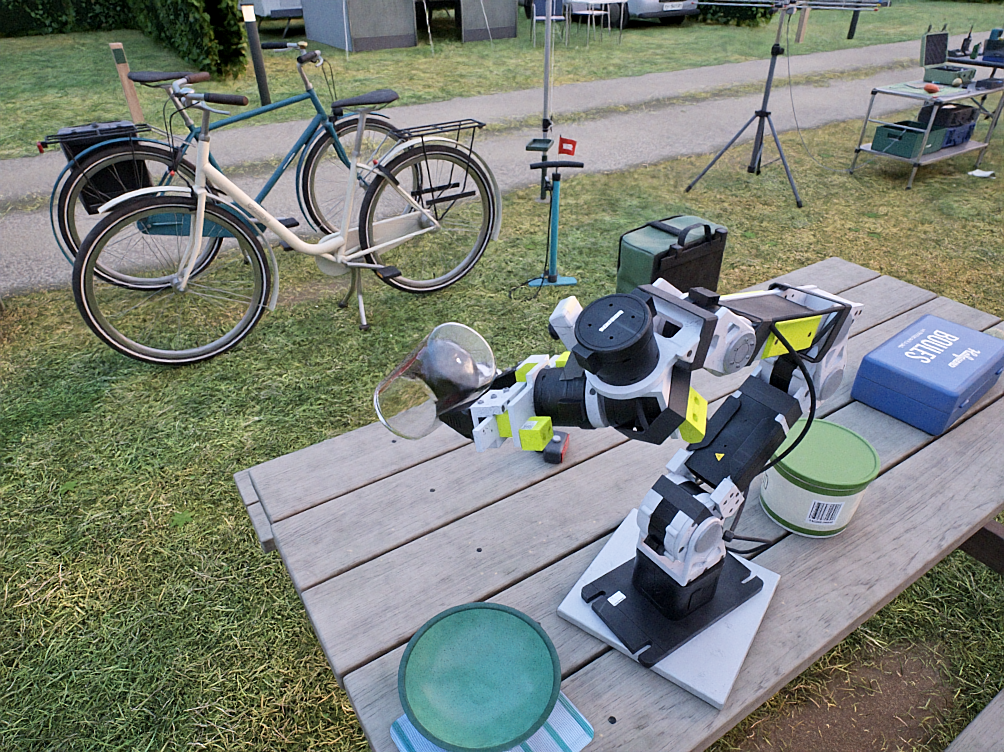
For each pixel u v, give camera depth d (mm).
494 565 900
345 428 2329
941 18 14497
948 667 1553
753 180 4747
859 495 894
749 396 755
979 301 3133
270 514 985
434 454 1099
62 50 11080
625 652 781
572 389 583
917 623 1652
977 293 3204
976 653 1584
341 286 3321
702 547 728
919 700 1486
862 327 1446
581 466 1069
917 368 1138
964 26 13213
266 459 2189
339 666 775
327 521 972
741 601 821
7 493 2059
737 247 3686
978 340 1216
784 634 807
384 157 2704
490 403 577
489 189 3091
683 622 794
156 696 1504
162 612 1703
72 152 2846
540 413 603
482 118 6481
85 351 2798
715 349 552
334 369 2671
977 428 1144
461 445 1123
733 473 718
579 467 1067
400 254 3651
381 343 2784
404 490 1026
